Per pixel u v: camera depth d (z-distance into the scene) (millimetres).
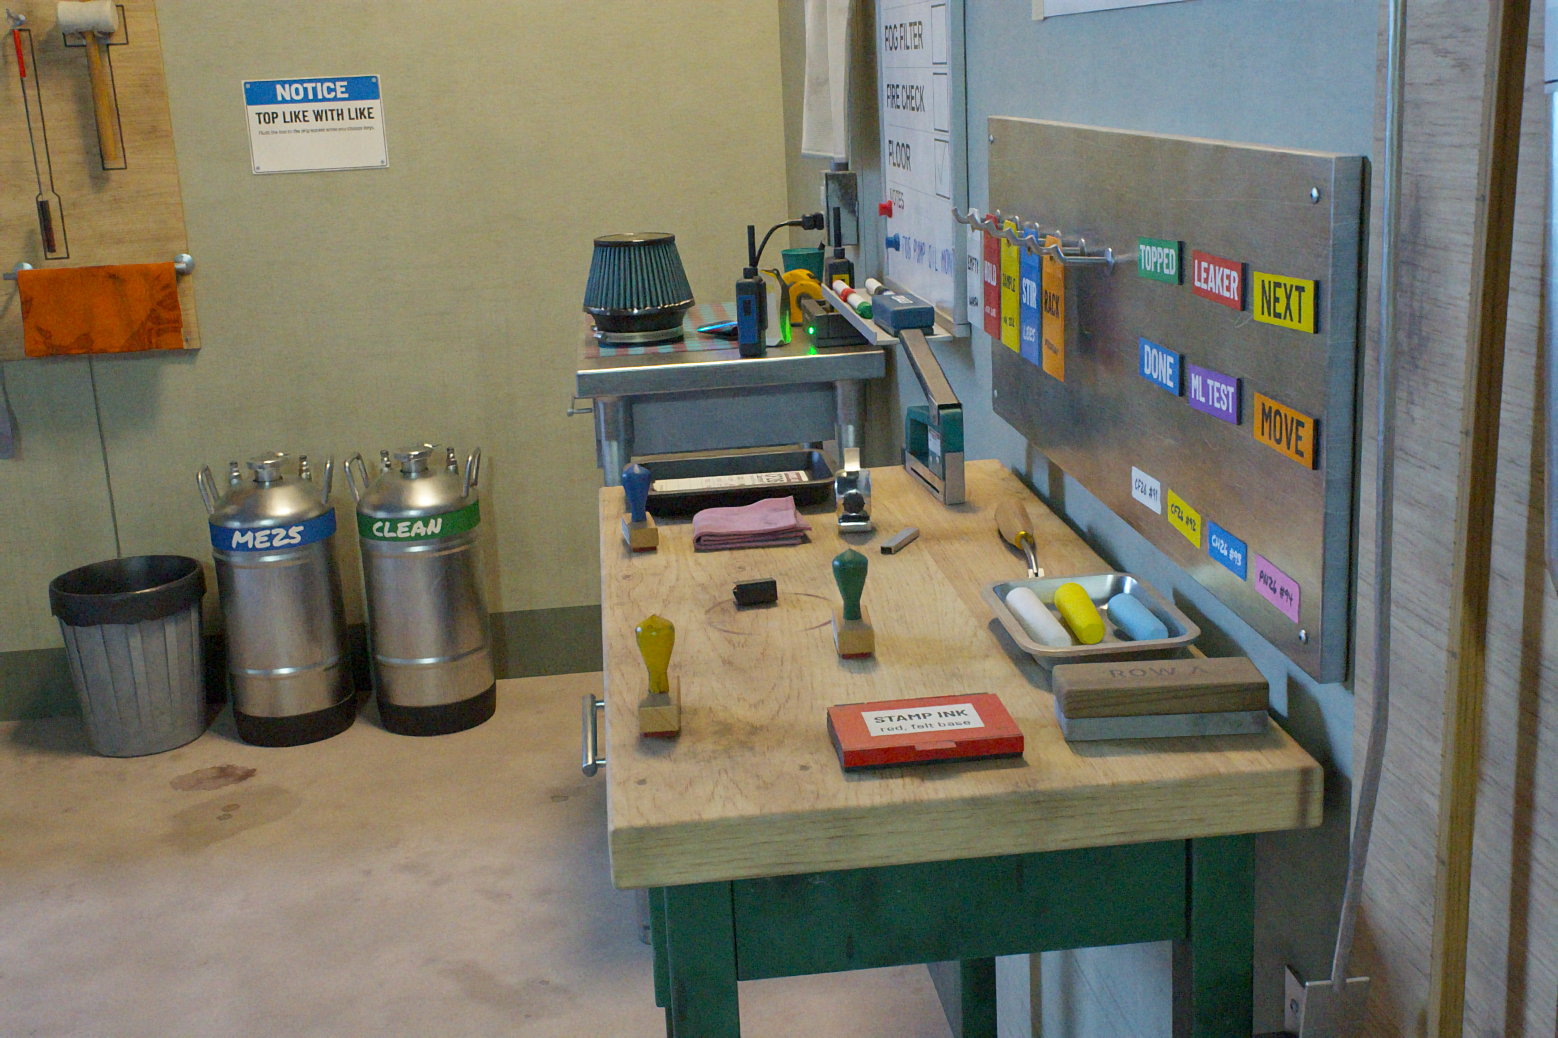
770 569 1478
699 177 3771
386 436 3833
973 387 1999
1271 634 1083
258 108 3643
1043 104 1602
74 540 3817
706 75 3722
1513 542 784
